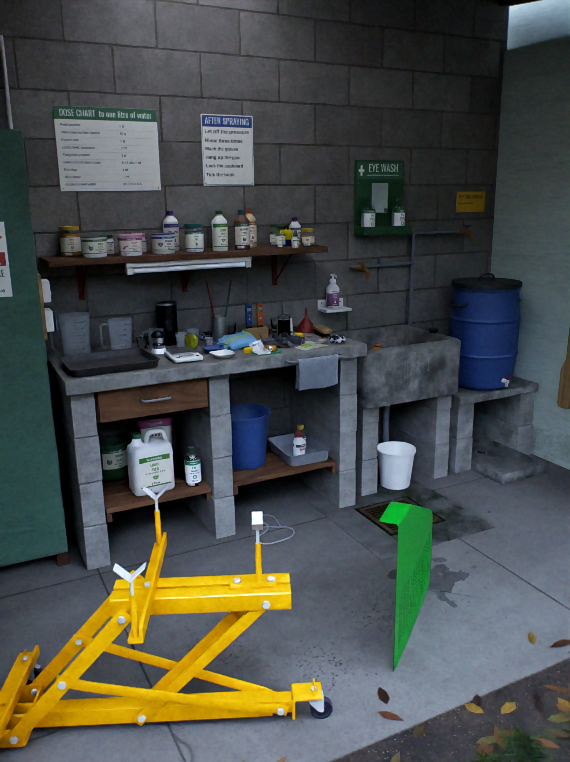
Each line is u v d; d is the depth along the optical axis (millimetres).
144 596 1888
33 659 2191
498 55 3946
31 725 1922
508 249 4138
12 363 2671
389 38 3604
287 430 3885
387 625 2540
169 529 3293
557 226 3787
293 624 2553
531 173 3901
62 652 2094
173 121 3197
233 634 1950
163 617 2604
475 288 3744
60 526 2914
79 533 3014
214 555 3051
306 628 2529
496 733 2016
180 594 1910
